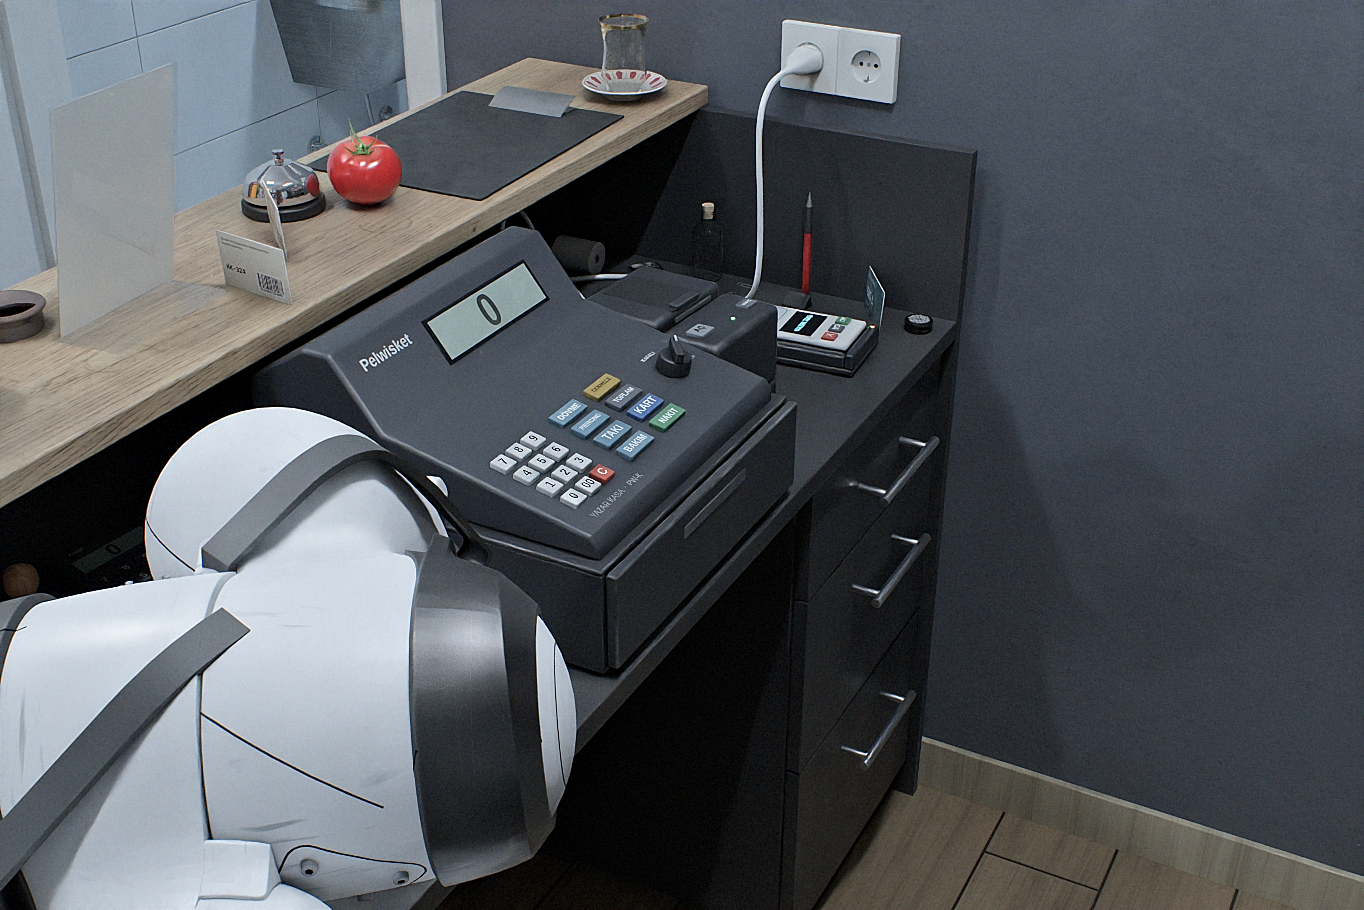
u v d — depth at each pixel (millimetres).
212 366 1372
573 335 1591
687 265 2181
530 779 513
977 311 2055
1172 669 2147
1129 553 2102
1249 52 1769
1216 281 1895
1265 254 1855
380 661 508
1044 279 1994
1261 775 2152
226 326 1428
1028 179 1949
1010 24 1878
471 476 1375
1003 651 2261
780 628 1849
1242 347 1914
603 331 1608
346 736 499
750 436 1633
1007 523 2169
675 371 1558
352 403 1399
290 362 1413
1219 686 2124
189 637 508
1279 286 1863
